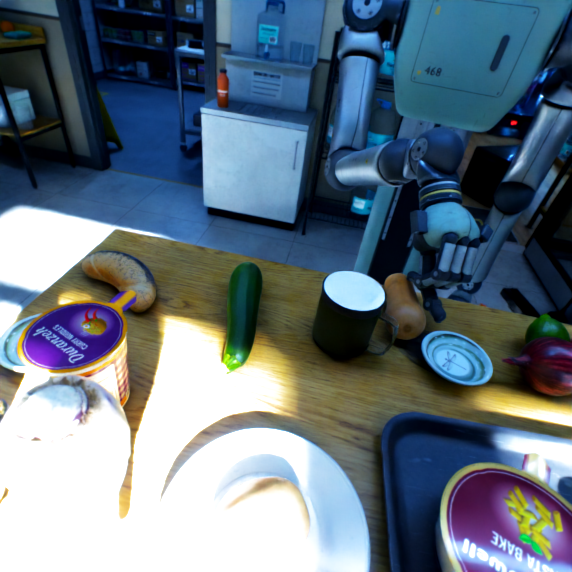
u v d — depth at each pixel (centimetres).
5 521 32.0
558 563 29.2
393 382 48.4
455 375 49.2
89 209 256.9
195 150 365.3
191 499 33.9
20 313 50.6
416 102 86.3
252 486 33.2
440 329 57.4
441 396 47.5
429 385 48.6
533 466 35.1
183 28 534.6
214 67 240.5
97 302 39.0
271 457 37.9
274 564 28.9
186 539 31.5
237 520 30.1
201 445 39.1
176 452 38.3
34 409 24.4
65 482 23.4
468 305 62.9
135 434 39.3
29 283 192.8
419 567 32.4
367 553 31.3
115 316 37.7
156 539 30.6
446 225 49.3
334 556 31.8
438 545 32.0
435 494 37.4
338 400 45.4
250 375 46.8
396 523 33.5
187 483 34.5
